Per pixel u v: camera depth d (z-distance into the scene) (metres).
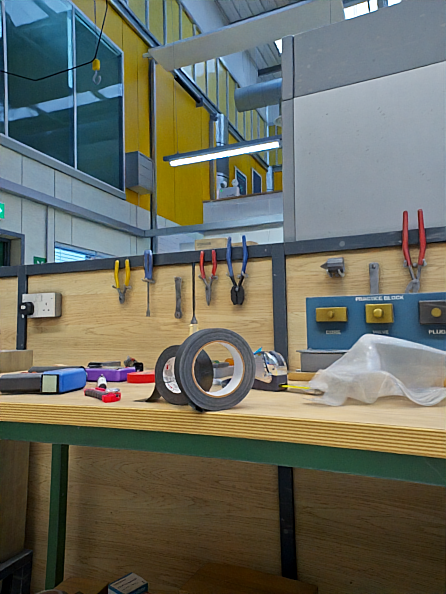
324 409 0.675
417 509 1.222
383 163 1.324
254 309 1.431
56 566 1.512
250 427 0.634
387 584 1.240
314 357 1.059
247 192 12.478
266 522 1.372
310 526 1.322
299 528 1.334
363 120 1.355
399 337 1.128
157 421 0.692
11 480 1.581
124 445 0.752
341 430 0.588
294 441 0.610
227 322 1.463
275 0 11.084
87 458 1.635
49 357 1.735
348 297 1.180
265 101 9.361
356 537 1.274
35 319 1.775
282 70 1.467
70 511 1.646
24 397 0.862
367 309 1.133
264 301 1.420
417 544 1.218
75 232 6.096
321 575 1.304
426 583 1.207
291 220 1.419
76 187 6.164
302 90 1.436
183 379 0.655
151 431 0.734
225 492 1.427
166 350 0.743
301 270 1.381
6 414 0.807
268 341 1.406
